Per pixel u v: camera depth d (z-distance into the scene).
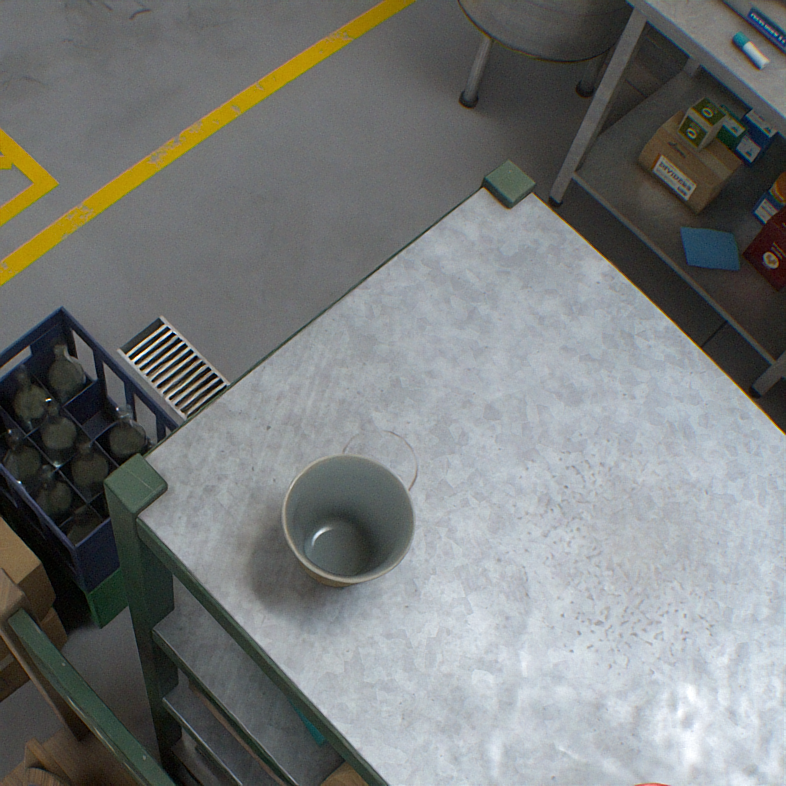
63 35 3.097
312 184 2.945
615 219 2.940
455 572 0.807
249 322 2.815
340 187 2.944
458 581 0.805
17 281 2.841
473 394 0.849
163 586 1.039
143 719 2.517
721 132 2.688
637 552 0.814
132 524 0.834
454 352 0.860
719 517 0.824
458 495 0.825
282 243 2.886
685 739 0.773
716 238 2.701
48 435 2.293
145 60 3.069
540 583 0.806
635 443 0.841
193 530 0.813
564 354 0.862
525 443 0.838
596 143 2.802
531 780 0.764
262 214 2.912
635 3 2.139
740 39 2.063
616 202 2.746
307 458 0.831
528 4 2.558
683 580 0.808
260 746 1.109
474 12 2.719
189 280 2.848
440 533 0.816
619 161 2.787
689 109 2.579
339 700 0.779
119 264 2.859
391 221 2.915
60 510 2.323
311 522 0.799
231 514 0.817
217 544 0.810
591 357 0.862
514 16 2.620
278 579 0.804
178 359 2.787
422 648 0.790
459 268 0.883
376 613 0.797
